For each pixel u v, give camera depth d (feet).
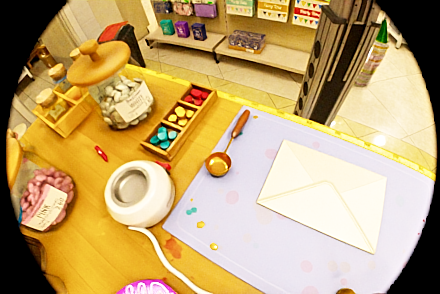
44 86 7.198
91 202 0.934
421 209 0.713
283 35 5.189
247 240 0.762
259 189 0.867
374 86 5.059
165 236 0.815
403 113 4.472
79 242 0.830
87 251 0.806
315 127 1.021
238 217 0.814
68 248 0.817
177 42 6.286
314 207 0.788
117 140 1.129
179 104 1.156
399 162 0.858
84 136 1.183
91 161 1.071
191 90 1.230
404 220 0.709
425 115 4.360
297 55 5.195
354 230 0.718
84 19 5.265
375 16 1.437
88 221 0.882
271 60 5.174
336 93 2.293
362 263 0.659
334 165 0.874
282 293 0.650
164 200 0.780
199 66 6.290
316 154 0.914
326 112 2.604
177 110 1.123
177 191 0.918
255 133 1.030
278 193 0.838
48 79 7.455
